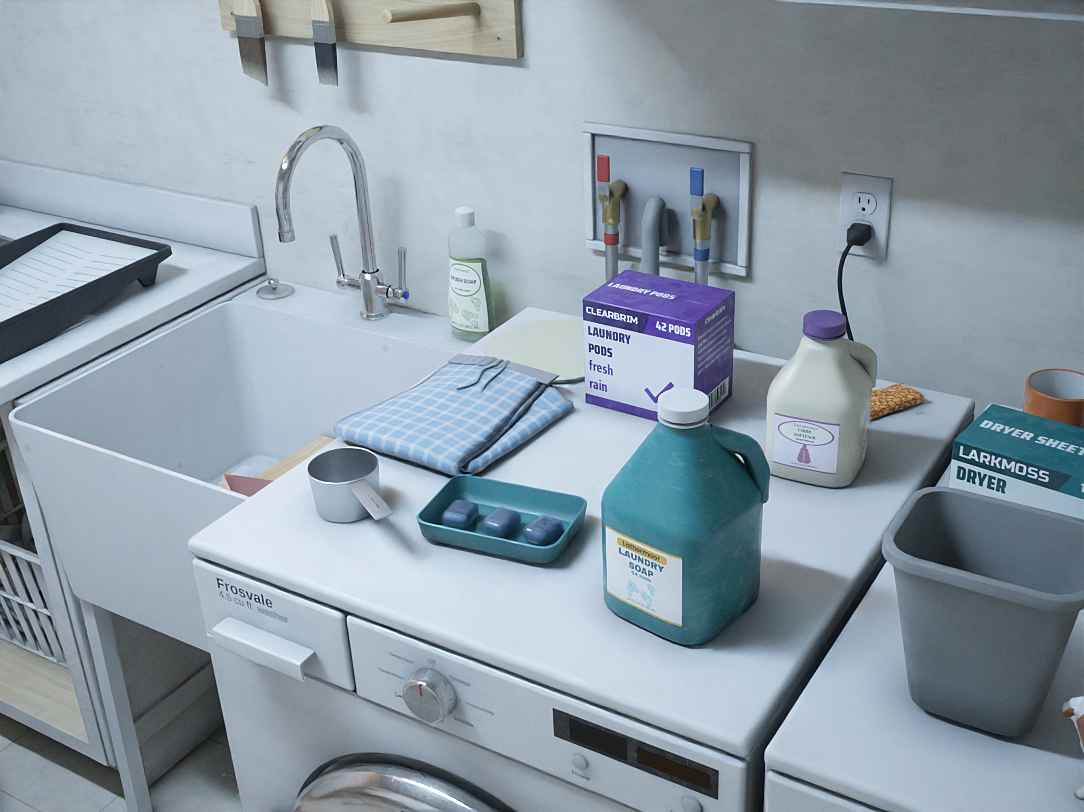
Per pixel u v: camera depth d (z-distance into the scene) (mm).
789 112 1777
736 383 1752
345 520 1487
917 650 1127
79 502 1998
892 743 1138
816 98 1748
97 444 2166
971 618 1074
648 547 1237
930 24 1629
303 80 2216
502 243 2137
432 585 1376
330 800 1466
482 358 1787
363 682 1407
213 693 2610
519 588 1364
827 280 1854
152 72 2402
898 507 1468
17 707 2499
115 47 2426
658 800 1235
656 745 1204
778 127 1795
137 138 2501
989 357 1774
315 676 1452
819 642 1280
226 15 2219
